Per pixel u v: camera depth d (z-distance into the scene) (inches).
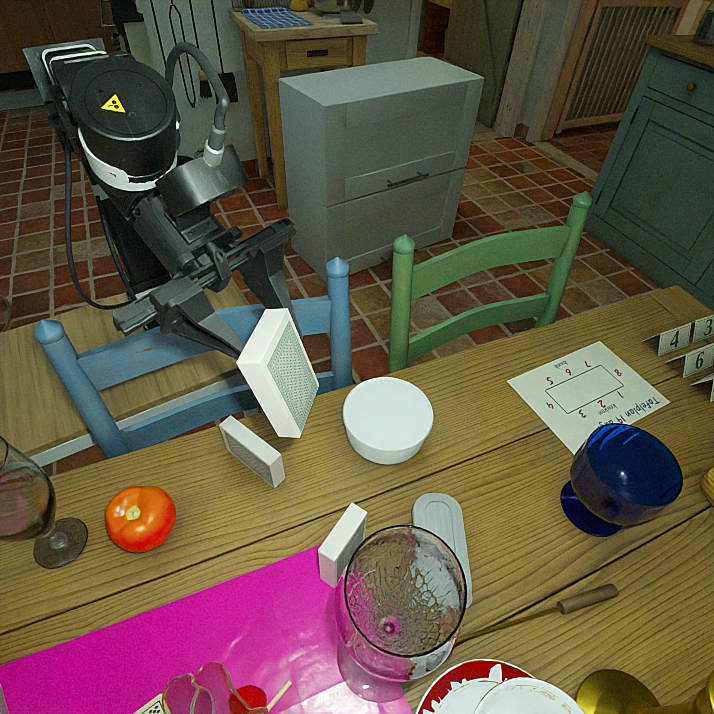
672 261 80.60
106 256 85.26
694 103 69.53
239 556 20.29
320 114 61.09
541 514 22.09
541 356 29.43
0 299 76.19
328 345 71.13
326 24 76.59
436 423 25.60
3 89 149.44
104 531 20.78
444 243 91.83
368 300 78.79
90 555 20.02
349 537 17.47
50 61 15.11
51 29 142.95
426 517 20.10
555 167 118.66
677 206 77.10
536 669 17.61
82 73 10.71
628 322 32.03
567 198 107.09
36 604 18.52
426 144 73.78
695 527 21.78
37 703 16.18
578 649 18.12
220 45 88.83
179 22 83.53
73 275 19.46
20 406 27.58
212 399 26.26
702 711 11.96
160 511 19.29
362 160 68.75
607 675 17.19
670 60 70.92
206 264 13.58
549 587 19.77
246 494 22.33
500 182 111.23
